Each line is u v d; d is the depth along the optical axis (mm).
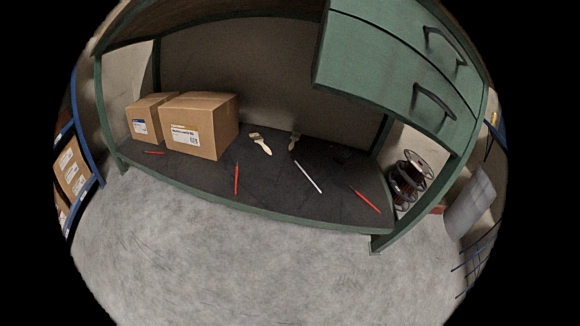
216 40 618
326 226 469
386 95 181
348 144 908
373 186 613
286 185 554
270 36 592
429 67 117
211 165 573
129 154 520
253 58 685
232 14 450
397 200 775
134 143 594
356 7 103
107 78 439
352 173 663
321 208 493
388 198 569
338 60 170
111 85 532
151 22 242
